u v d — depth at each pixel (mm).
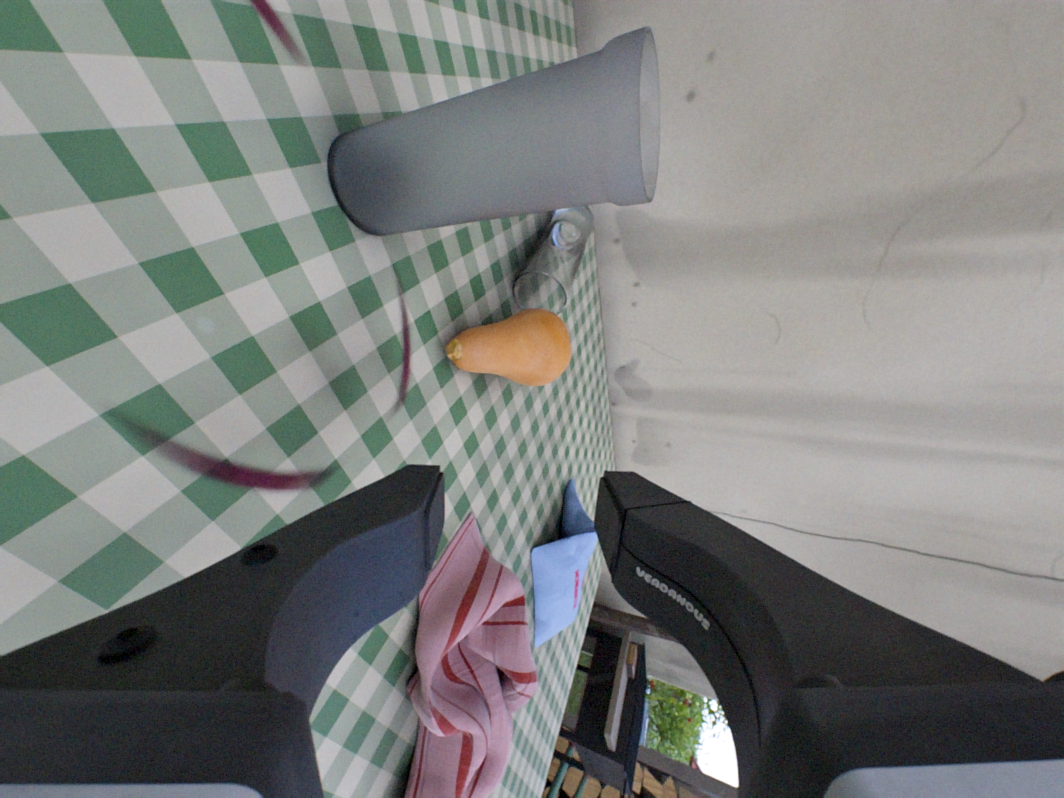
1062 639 745
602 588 1340
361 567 68
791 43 420
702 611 69
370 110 198
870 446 661
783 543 879
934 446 620
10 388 100
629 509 79
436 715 242
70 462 111
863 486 713
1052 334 480
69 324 109
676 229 575
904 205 463
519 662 280
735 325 627
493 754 284
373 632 228
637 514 78
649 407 793
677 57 462
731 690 61
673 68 469
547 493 482
